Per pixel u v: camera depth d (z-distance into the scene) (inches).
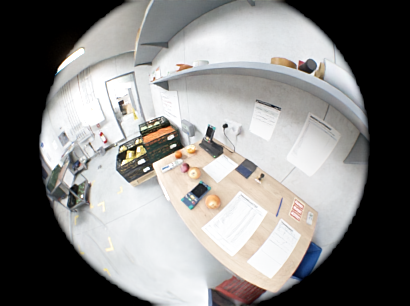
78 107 34.75
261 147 21.36
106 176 55.86
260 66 5.96
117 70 52.43
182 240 31.71
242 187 19.90
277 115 14.89
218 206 15.56
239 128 23.36
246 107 20.10
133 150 56.78
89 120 50.98
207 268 19.57
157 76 56.21
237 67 7.82
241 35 10.12
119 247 18.12
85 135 54.54
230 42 12.99
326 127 6.99
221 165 25.26
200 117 37.13
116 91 156.07
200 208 16.62
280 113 14.29
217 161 26.41
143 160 50.76
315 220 7.79
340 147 4.79
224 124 25.02
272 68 5.23
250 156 25.47
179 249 27.58
